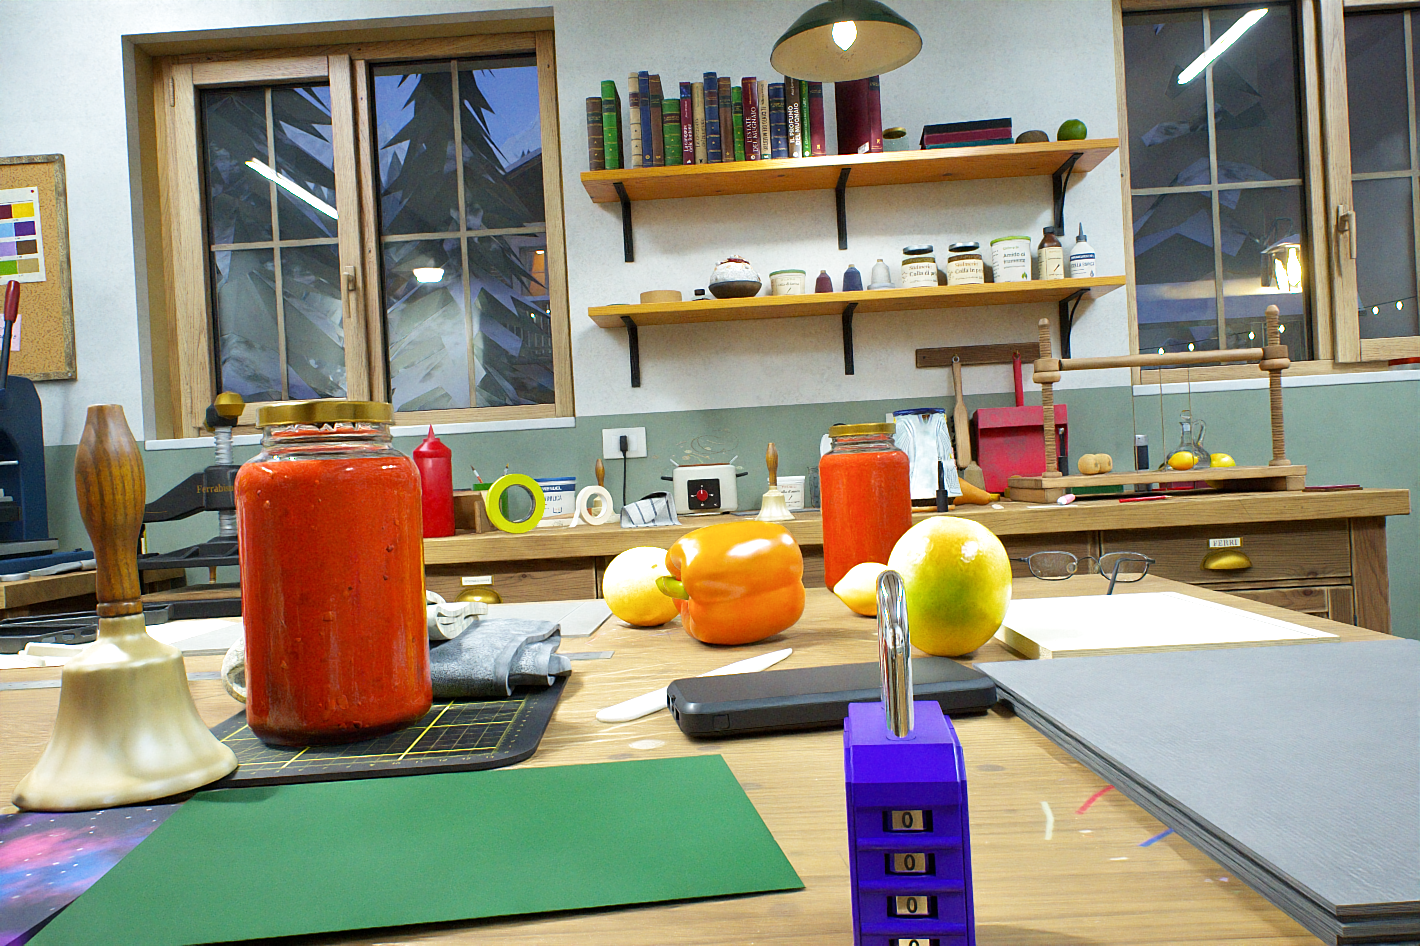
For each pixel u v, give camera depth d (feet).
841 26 7.676
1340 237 9.582
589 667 2.237
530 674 1.904
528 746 1.539
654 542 6.913
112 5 9.531
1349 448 9.192
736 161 8.704
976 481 8.714
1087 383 9.263
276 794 1.346
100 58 9.537
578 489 9.414
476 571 7.092
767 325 9.352
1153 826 1.110
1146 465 8.443
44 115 9.556
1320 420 9.199
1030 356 9.219
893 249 9.313
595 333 9.402
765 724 1.555
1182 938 0.853
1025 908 0.925
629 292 9.391
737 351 9.362
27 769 1.619
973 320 9.292
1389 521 9.183
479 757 1.492
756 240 9.352
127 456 1.439
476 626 2.131
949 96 9.290
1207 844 1.014
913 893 0.755
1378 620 6.893
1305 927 0.859
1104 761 1.273
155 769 1.377
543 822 1.201
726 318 9.201
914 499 7.127
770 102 8.696
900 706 0.783
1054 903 0.932
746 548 2.350
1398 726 1.302
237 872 1.074
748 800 1.259
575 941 0.907
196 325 9.930
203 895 1.015
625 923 0.938
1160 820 1.123
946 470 7.133
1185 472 7.382
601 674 2.149
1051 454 7.518
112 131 9.537
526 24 9.749
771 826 1.173
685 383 9.378
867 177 9.017
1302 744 1.246
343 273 9.733
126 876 1.073
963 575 2.011
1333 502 6.770
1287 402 9.207
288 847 1.144
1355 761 1.170
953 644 2.059
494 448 9.437
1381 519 6.889
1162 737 1.308
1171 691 1.555
